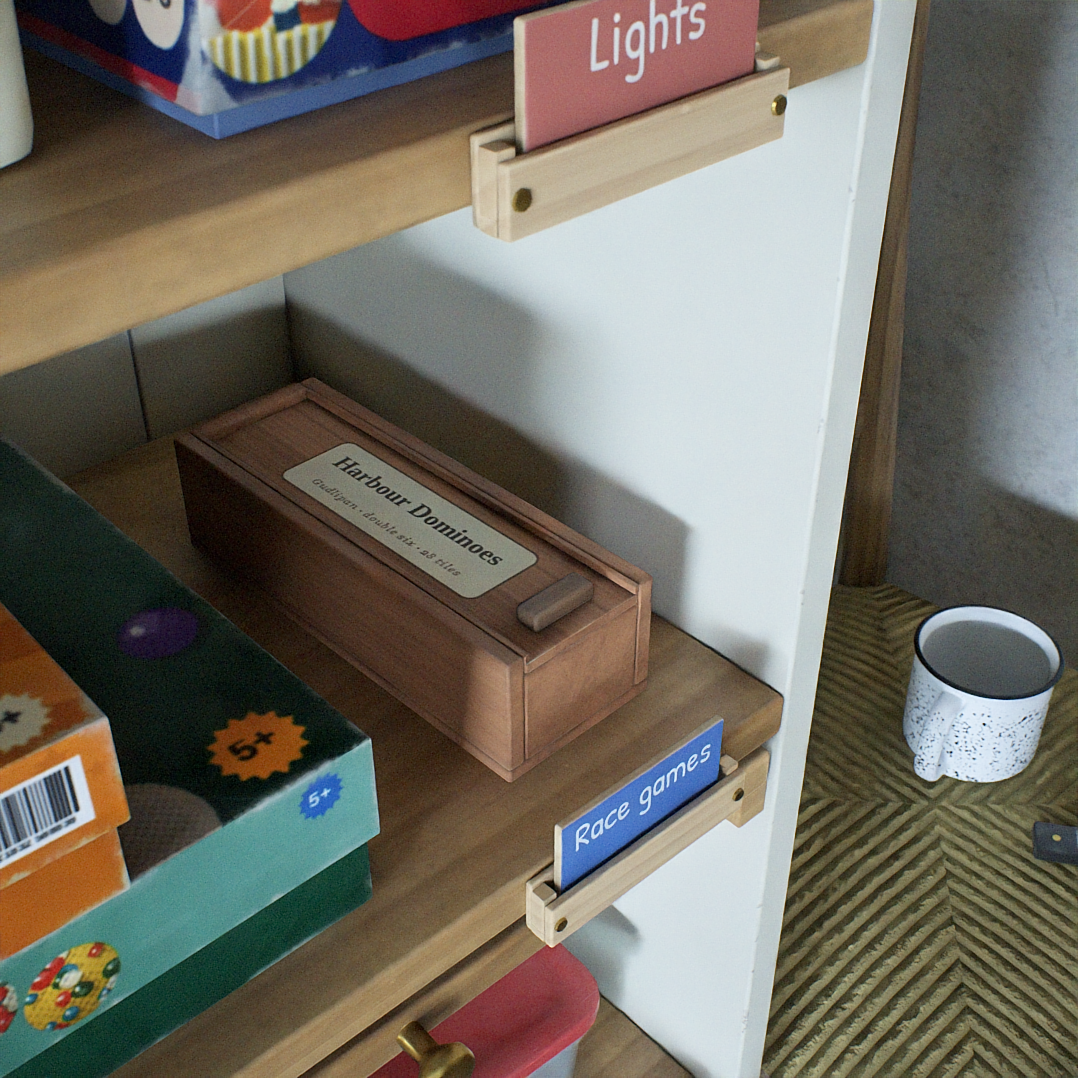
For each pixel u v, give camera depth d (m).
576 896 0.506
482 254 0.611
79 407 0.693
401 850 0.515
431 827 0.524
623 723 0.566
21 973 0.395
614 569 0.552
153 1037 0.450
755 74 0.382
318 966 0.476
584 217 0.554
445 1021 0.692
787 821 0.631
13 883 0.377
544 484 0.644
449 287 0.638
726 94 0.374
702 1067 0.749
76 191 0.311
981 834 0.916
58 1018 0.412
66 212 0.303
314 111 0.348
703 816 0.544
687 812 0.536
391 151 0.329
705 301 0.524
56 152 0.328
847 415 0.514
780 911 0.670
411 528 0.579
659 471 0.582
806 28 0.405
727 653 0.596
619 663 0.557
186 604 0.507
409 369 0.689
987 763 0.934
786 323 0.499
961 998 0.819
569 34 0.336
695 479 0.567
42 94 0.358
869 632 1.079
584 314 0.577
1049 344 1.041
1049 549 1.113
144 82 0.338
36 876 0.381
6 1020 0.399
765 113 0.388
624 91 0.356
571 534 0.569
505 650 0.514
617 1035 0.776
